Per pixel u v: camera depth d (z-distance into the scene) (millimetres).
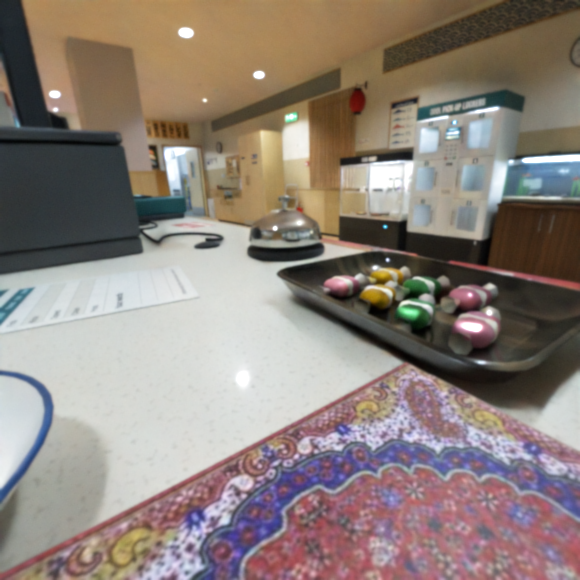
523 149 3291
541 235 2998
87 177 305
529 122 3197
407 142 4309
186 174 13000
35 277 273
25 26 413
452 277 204
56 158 287
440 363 110
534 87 3098
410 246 4067
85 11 3183
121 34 3714
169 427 98
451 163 3417
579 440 88
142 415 104
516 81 3202
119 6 3127
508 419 60
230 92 6317
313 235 306
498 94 2932
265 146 6232
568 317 147
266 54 4488
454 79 3662
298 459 53
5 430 83
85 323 176
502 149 3132
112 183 319
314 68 5118
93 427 99
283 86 6041
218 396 112
